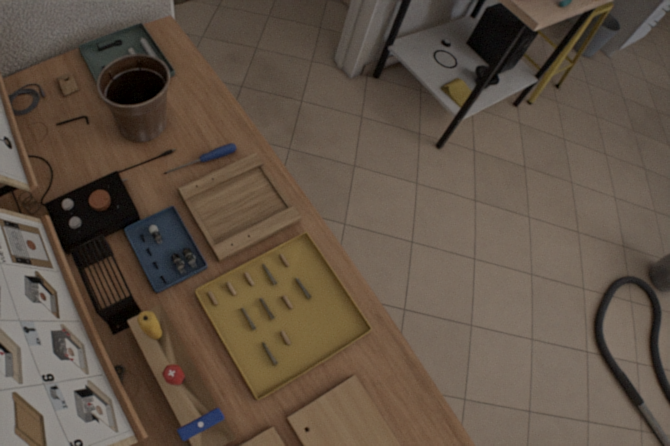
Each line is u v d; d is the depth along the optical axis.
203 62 1.176
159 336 0.736
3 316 0.564
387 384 0.810
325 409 0.771
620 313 1.703
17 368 0.527
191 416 0.706
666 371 1.575
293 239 0.931
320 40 2.375
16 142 0.870
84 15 1.163
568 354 1.609
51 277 0.717
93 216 0.898
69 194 0.919
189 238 0.930
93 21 1.197
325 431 0.752
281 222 0.938
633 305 1.724
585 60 2.547
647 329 1.669
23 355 0.551
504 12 1.887
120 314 0.821
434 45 2.083
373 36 2.017
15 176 0.803
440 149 2.067
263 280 0.897
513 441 1.444
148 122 0.975
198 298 0.861
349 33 2.056
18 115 1.065
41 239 0.759
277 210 0.964
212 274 0.900
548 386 1.545
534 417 1.487
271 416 0.776
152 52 1.158
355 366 0.826
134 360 0.810
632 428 1.459
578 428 1.464
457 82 1.934
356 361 0.830
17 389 0.504
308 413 0.767
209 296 0.875
